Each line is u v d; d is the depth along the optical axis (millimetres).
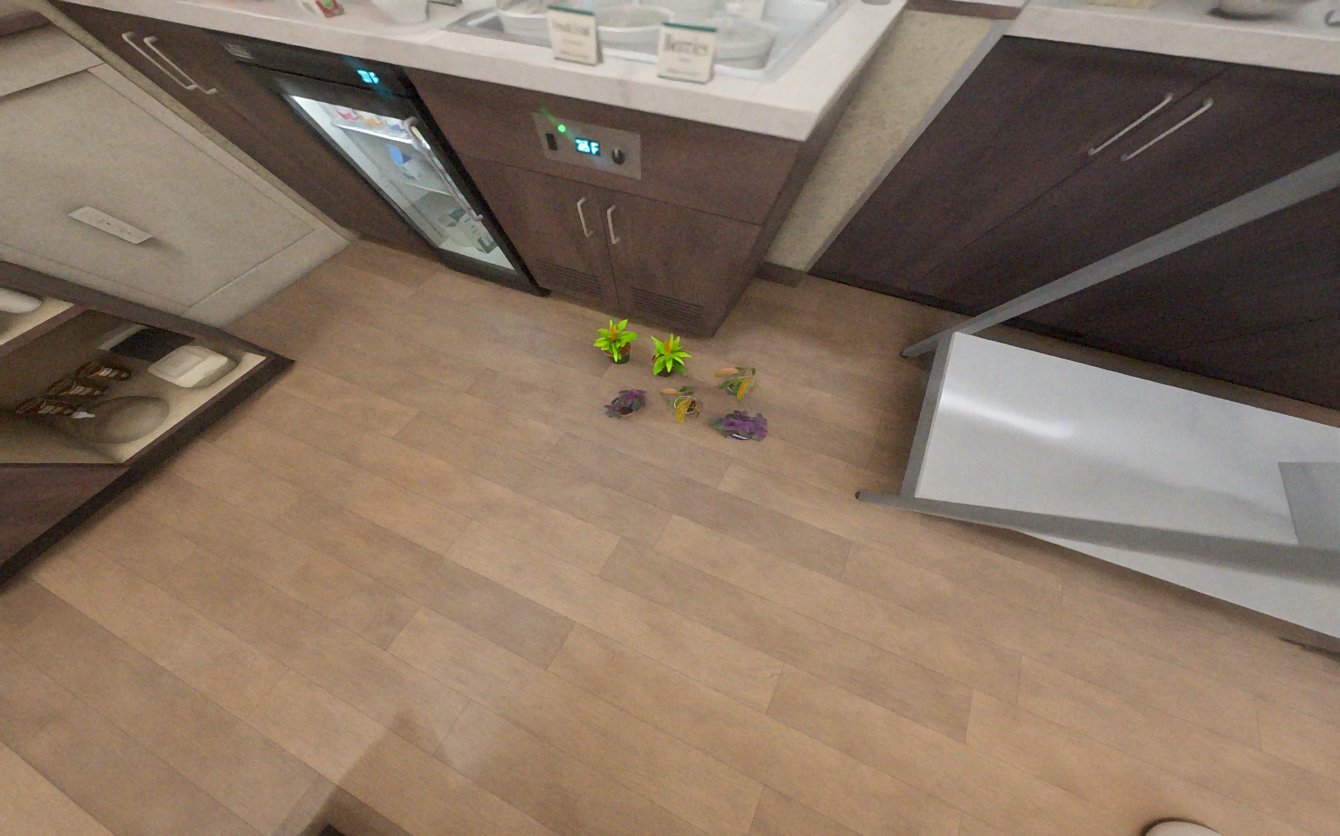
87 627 846
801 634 830
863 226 1037
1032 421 844
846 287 1354
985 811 691
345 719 763
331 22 525
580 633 834
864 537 929
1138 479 777
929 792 704
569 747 739
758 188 527
